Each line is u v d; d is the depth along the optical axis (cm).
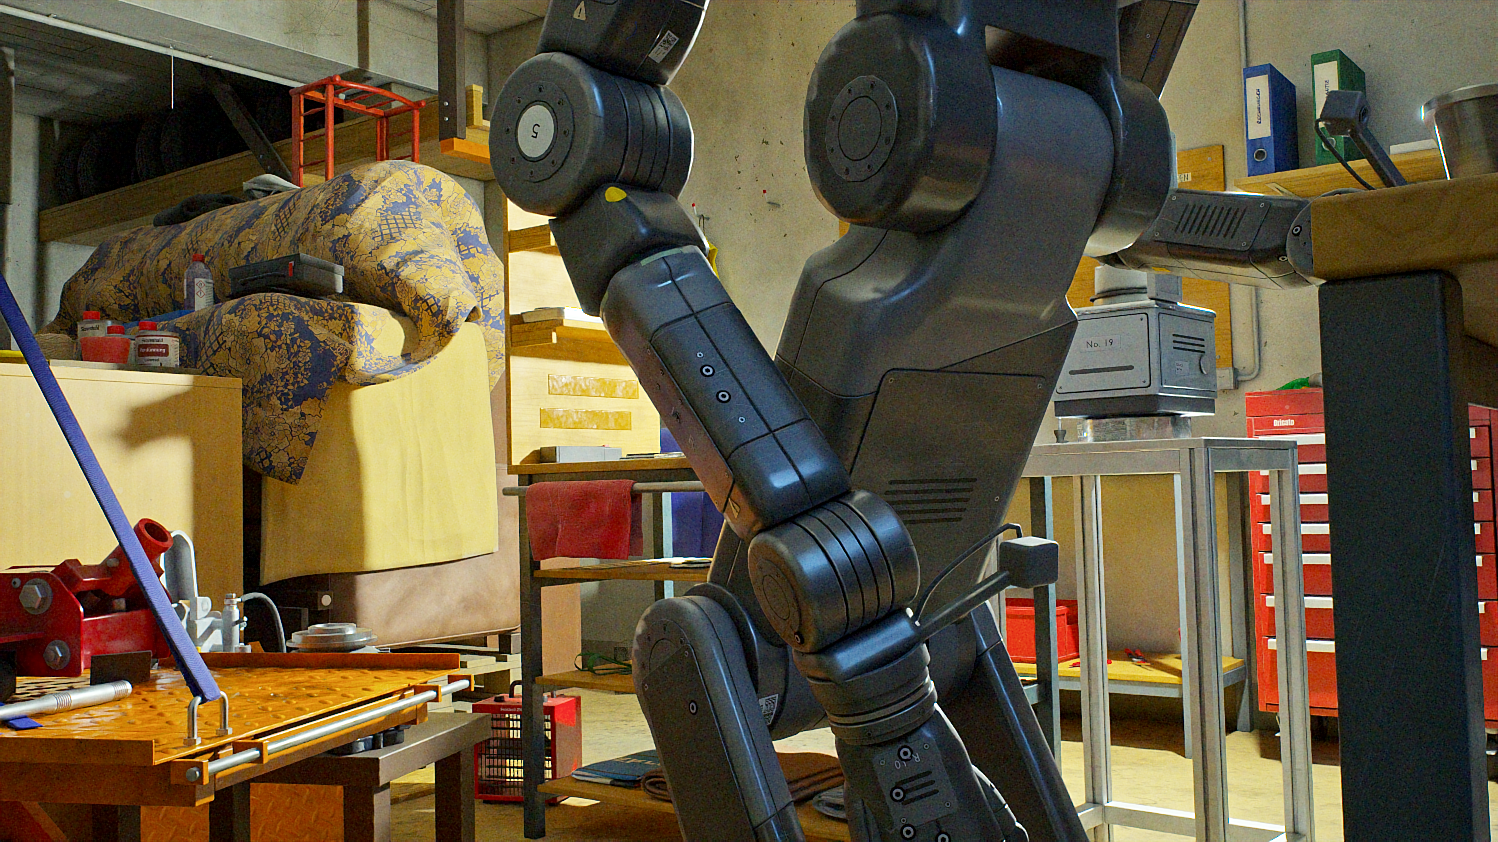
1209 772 208.5
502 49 613.5
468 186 611.3
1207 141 419.5
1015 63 93.8
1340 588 39.9
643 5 75.9
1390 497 39.2
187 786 124.7
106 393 283.2
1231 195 100.4
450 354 388.8
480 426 396.2
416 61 585.8
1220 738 209.9
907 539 69.1
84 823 274.5
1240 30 412.5
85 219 698.6
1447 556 38.3
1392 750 39.0
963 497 95.9
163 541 164.9
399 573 370.9
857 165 81.7
